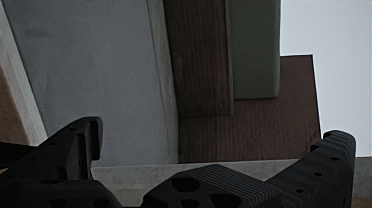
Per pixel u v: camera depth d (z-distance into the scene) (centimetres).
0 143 45.4
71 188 16.8
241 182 17.3
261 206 16.6
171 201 16.3
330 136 22.4
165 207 16.3
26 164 20.9
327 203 19.8
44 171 20.5
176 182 17.1
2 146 45.5
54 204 16.4
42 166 20.7
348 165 20.9
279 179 20.0
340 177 20.4
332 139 22.2
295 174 20.3
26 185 17.0
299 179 20.0
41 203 16.3
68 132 22.6
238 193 16.6
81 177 23.0
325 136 22.7
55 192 16.6
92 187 16.9
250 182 17.4
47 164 20.9
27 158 21.2
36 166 20.8
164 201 16.3
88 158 23.1
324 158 21.1
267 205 16.8
